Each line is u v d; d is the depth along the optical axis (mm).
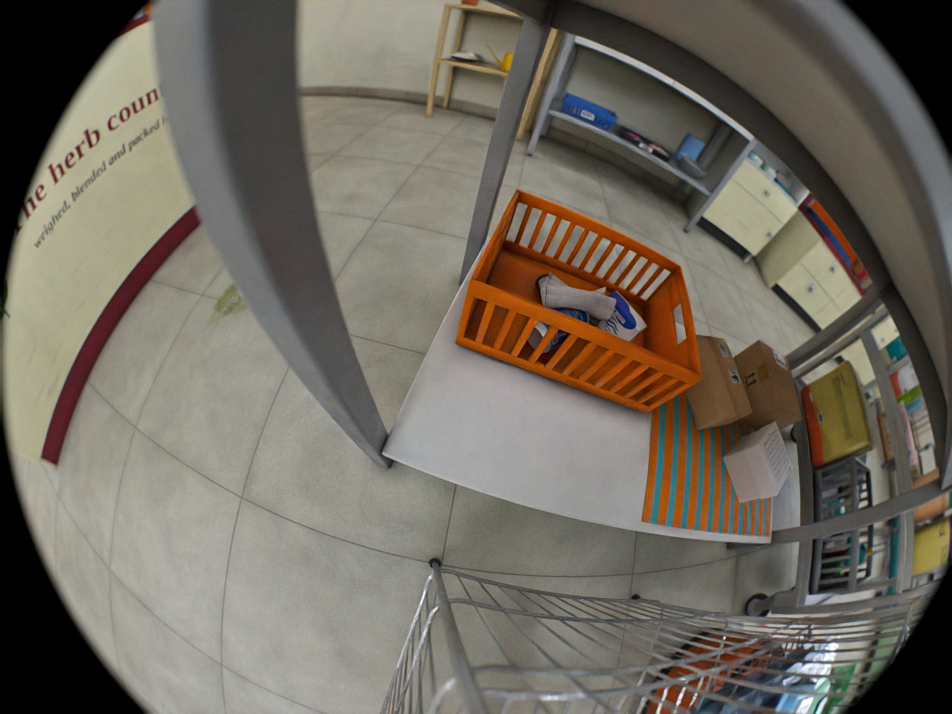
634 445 525
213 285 640
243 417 519
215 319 598
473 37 1153
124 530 249
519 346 487
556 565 537
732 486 527
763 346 606
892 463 1082
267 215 82
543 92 1407
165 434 422
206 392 510
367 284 765
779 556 617
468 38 1163
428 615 244
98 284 328
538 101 1443
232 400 526
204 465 437
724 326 1098
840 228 299
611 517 448
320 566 430
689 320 488
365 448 409
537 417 510
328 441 556
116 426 353
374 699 301
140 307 519
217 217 72
